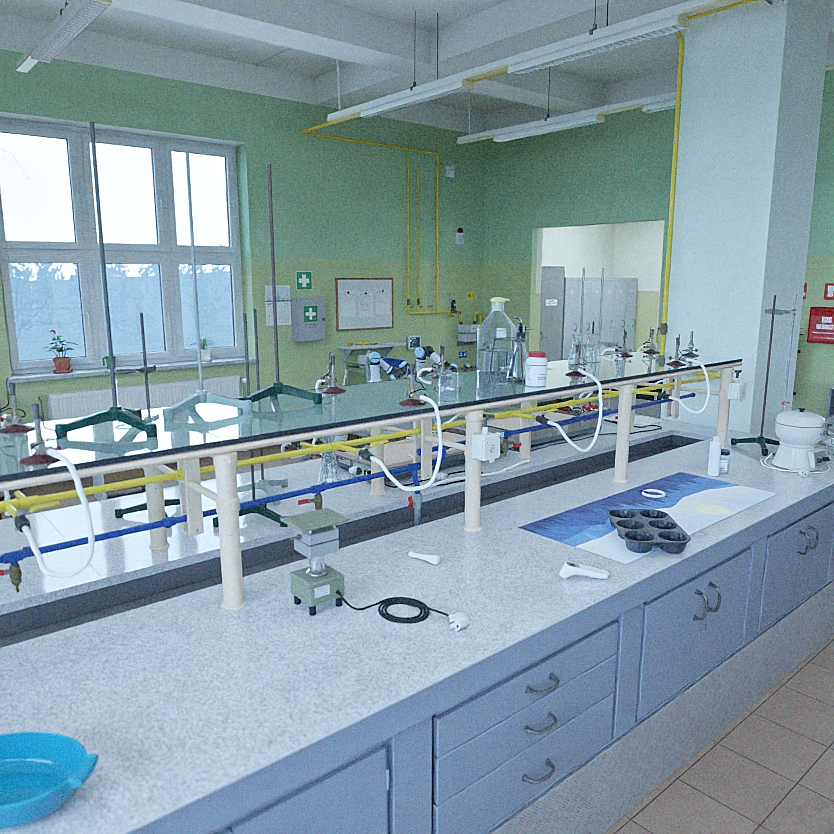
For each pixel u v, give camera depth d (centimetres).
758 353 409.8
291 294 752.1
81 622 204.9
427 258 868.0
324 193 759.3
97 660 165.8
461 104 844.8
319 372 790.4
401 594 201.4
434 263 876.7
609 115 758.3
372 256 813.5
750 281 405.9
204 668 162.7
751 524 258.1
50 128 598.4
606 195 774.6
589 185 789.6
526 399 261.3
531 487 338.9
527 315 884.4
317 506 242.4
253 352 737.1
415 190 839.7
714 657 260.8
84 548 235.3
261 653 169.4
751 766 256.3
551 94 703.0
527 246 869.7
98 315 645.9
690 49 414.2
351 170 777.1
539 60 452.1
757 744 268.5
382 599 198.2
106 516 267.3
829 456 357.1
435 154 844.7
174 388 670.8
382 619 186.5
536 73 684.6
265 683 156.7
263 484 289.2
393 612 190.4
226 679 158.2
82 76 588.8
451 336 914.7
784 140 391.4
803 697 298.7
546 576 213.4
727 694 274.6
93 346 647.3
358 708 147.6
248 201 703.9
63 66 578.3
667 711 242.0
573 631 190.9
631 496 291.7
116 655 168.1
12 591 202.4
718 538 244.2
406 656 168.1
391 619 185.1
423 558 224.1
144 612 190.1
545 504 281.8
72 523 259.5
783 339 430.0
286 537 252.9
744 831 225.6
